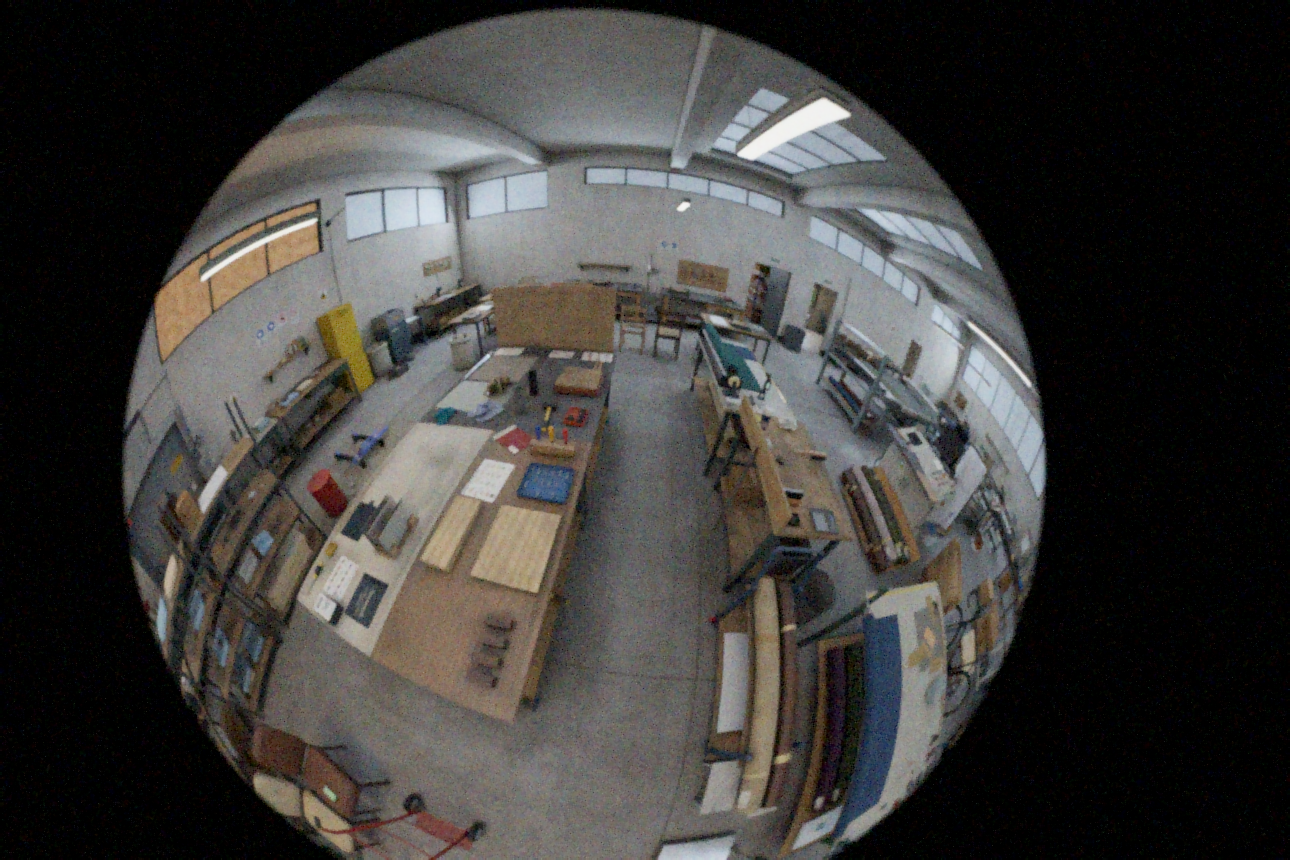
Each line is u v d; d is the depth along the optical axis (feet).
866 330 16.750
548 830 2.366
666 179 14.347
